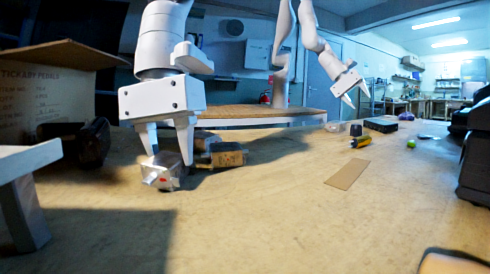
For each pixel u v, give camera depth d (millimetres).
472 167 105
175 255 52
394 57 4702
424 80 5716
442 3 1722
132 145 182
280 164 244
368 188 175
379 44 4215
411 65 5032
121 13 1237
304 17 600
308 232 105
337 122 488
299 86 2781
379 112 4153
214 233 86
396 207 130
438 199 126
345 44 3434
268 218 119
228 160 209
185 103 147
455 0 1555
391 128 466
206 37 1944
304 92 2820
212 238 80
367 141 337
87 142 83
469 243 57
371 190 170
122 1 1170
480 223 70
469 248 53
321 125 571
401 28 3626
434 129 466
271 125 2481
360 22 3079
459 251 54
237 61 2204
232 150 214
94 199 54
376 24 2852
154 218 74
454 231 75
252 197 148
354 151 314
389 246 81
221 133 373
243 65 2198
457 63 4568
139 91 131
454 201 114
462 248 55
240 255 71
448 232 76
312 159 272
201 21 1889
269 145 331
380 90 4180
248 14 2281
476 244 53
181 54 139
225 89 2103
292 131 467
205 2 1871
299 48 2789
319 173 220
